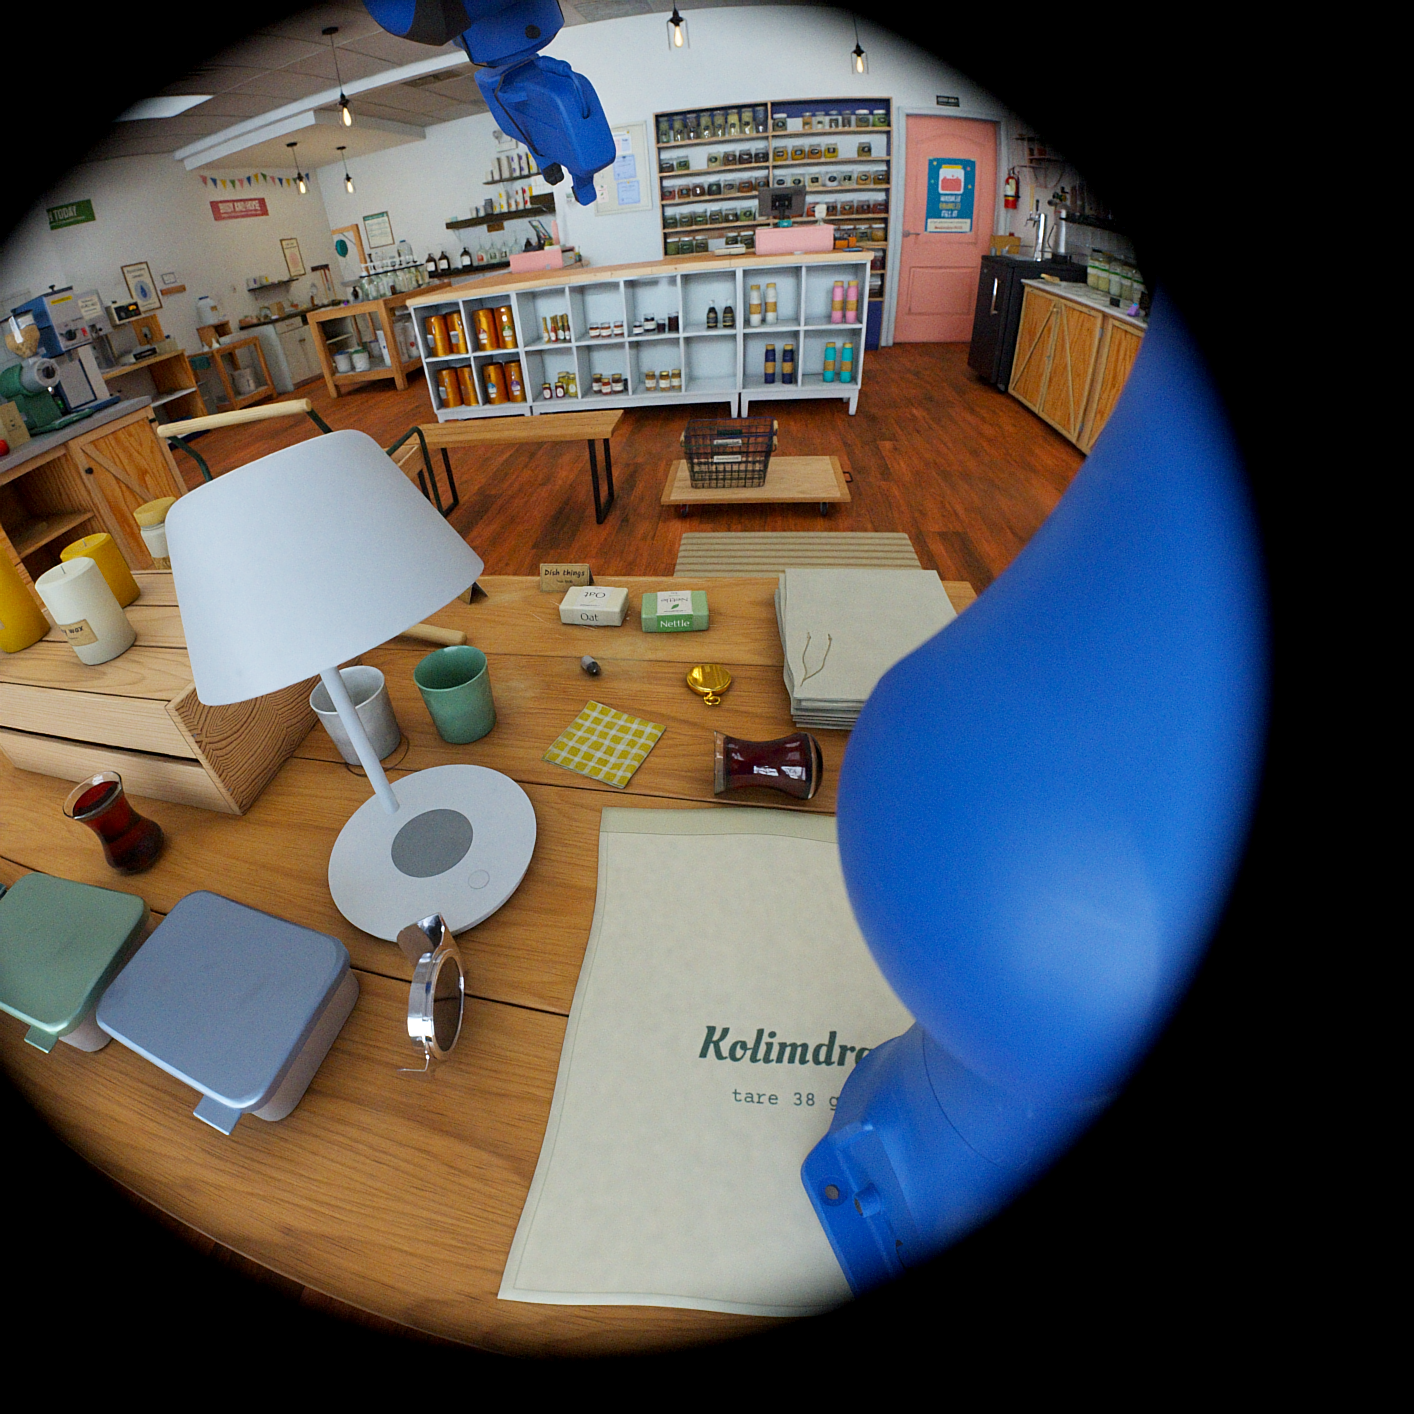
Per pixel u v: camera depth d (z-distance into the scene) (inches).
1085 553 3.84
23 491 106.50
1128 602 3.39
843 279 146.35
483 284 169.52
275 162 278.72
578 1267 11.59
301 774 25.80
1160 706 3.04
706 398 159.59
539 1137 14.03
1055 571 4.02
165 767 23.50
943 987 3.87
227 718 23.21
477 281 190.49
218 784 23.10
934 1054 9.24
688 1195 12.58
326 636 12.06
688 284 156.37
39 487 104.74
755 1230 11.76
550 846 21.24
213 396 275.89
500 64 17.64
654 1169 13.13
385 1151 14.04
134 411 109.43
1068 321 117.91
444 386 176.15
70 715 23.26
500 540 116.70
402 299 247.90
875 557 93.36
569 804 22.66
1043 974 3.22
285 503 11.97
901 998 4.59
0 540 87.31
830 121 176.13
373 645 12.30
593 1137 13.86
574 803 22.66
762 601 32.07
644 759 24.01
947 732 4.01
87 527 107.81
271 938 16.94
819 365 160.36
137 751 28.47
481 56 17.16
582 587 33.51
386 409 228.16
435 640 32.10
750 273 150.95
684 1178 12.89
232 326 282.12
